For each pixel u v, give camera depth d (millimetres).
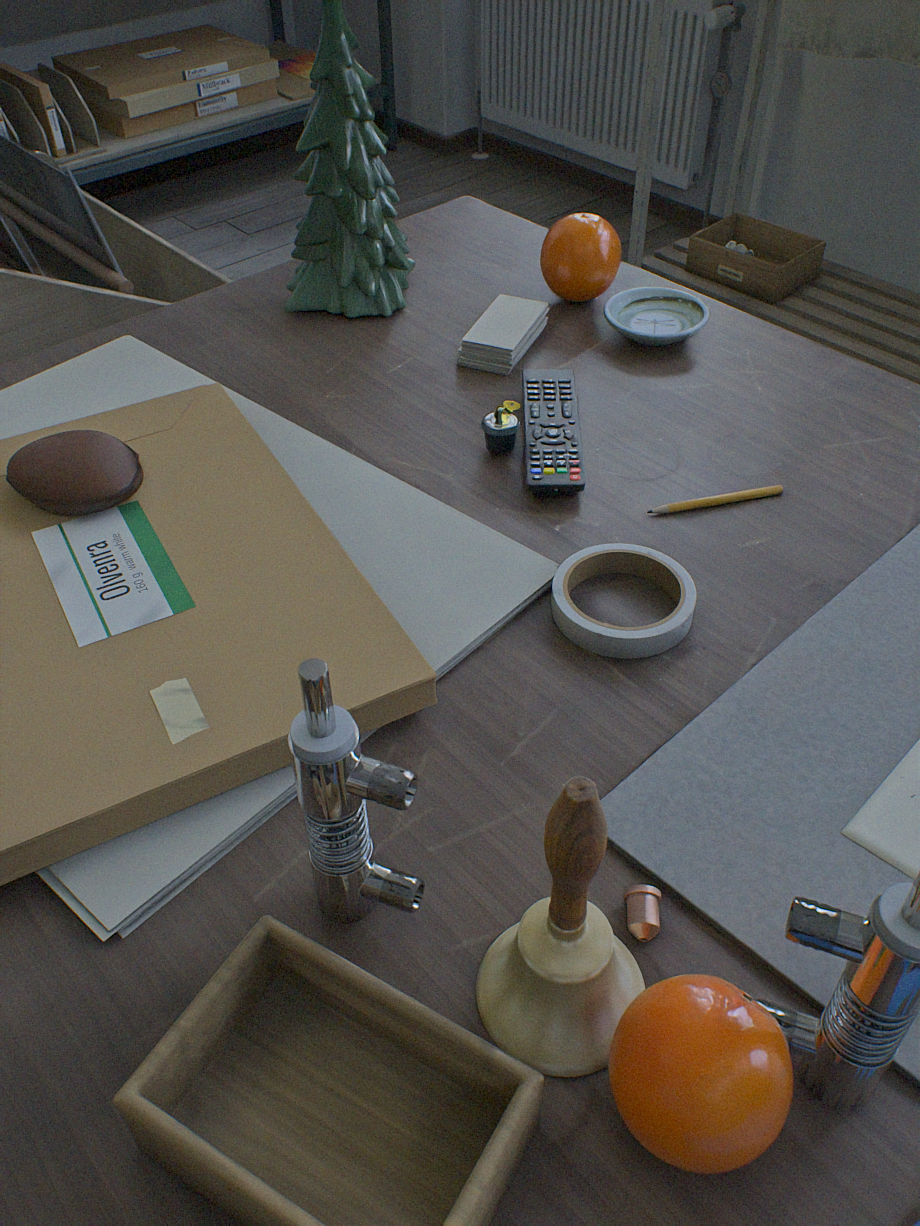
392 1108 473
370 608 675
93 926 544
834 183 2751
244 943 487
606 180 3470
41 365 970
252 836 589
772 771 610
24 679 633
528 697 663
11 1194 458
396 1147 461
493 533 774
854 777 606
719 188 3181
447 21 3529
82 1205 454
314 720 454
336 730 465
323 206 980
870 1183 456
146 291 1652
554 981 470
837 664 672
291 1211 405
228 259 3195
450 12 3519
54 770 582
